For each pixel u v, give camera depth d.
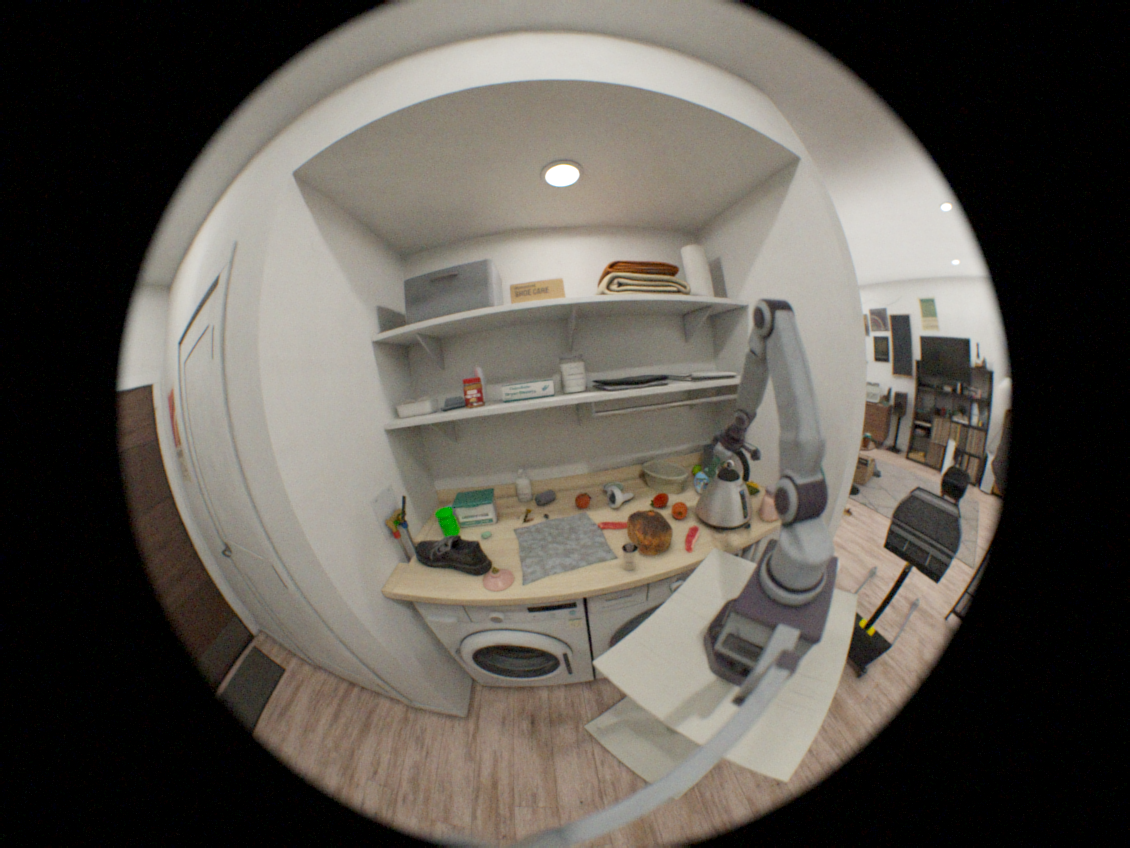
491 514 0.953
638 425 1.207
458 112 0.272
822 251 0.402
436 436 1.130
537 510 1.054
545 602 0.648
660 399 1.194
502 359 1.097
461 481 1.180
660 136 0.403
